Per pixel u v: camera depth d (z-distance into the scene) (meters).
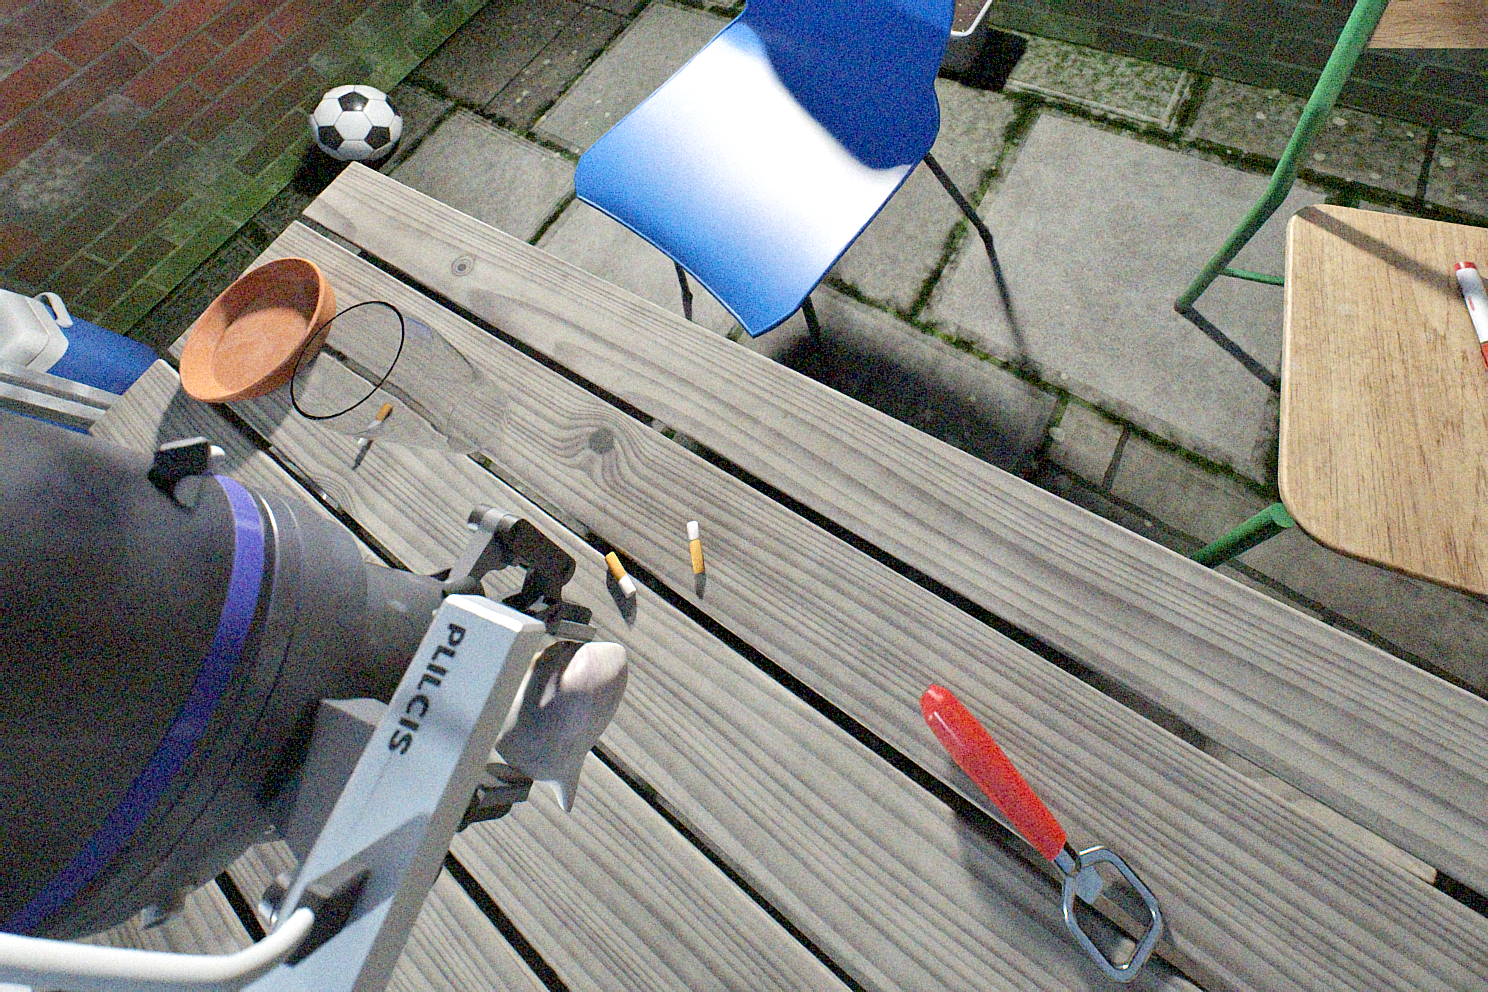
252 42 1.785
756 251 0.921
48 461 0.151
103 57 1.559
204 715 0.158
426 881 0.170
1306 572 0.950
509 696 0.190
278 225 1.871
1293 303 0.732
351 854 0.160
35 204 1.547
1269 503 1.005
